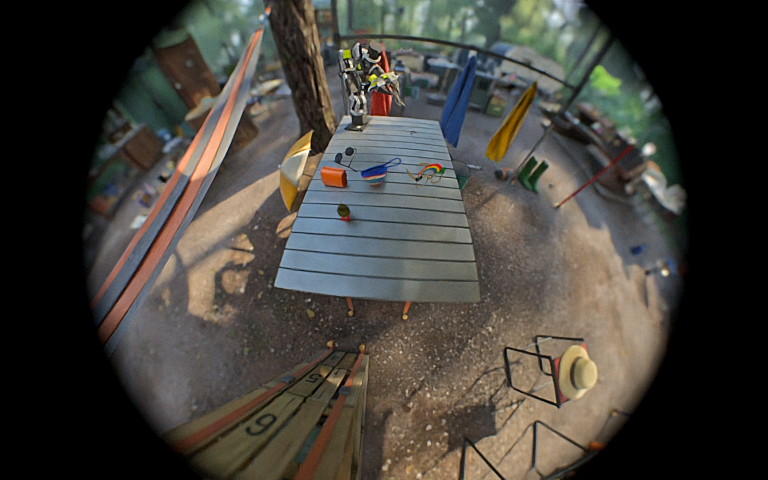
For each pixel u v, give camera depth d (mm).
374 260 519
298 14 741
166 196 514
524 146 2337
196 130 1509
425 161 770
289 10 683
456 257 530
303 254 520
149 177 1900
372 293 469
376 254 529
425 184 690
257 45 626
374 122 963
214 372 763
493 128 2548
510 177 1699
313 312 1055
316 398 368
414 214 610
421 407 783
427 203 638
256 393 310
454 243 566
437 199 650
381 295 467
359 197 642
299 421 253
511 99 3995
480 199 1616
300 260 509
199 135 622
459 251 541
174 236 458
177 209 525
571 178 2022
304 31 868
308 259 512
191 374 713
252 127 2143
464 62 2102
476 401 782
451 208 631
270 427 208
